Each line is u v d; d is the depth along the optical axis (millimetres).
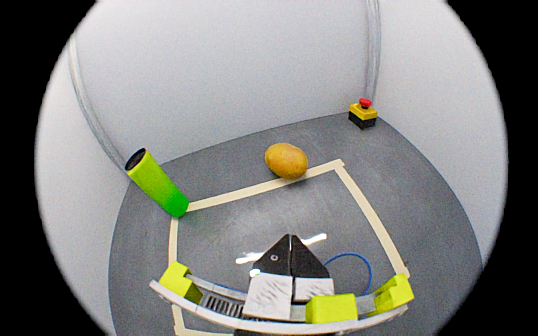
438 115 182
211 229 240
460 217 110
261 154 365
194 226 246
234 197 285
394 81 294
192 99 320
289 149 269
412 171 246
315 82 371
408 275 110
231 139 435
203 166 368
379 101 395
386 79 322
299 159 259
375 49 282
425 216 166
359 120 376
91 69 106
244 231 232
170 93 287
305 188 276
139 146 344
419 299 65
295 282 65
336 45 297
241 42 258
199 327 104
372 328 71
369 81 381
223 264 192
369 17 215
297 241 118
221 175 334
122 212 281
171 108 314
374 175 266
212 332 101
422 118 242
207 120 372
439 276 68
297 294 56
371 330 69
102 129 238
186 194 307
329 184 273
